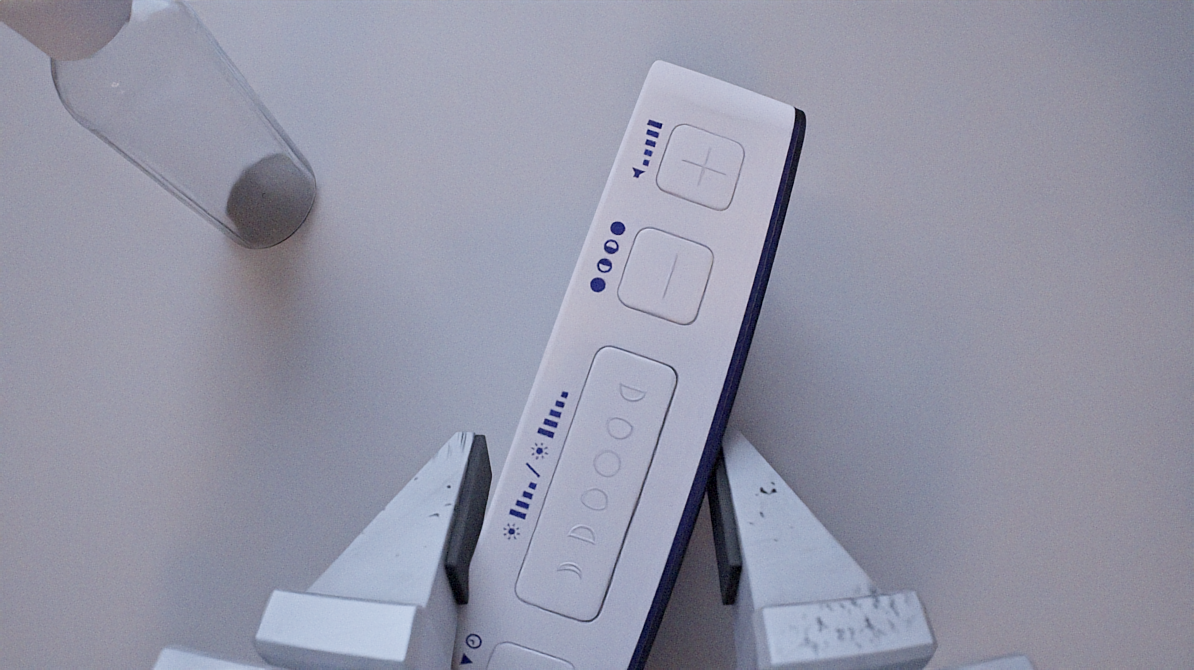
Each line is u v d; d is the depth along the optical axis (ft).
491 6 0.726
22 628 0.555
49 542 0.575
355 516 0.605
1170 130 0.752
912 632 0.246
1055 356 0.668
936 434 0.644
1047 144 0.729
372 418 0.625
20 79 0.692
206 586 0.580
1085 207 0.713
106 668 0.551
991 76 0.745
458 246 0.663
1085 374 0.666
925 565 0.616
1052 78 0.754
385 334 0.642
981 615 0.605
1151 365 0.673
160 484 0.598
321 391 0.628
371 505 0.608
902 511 0.627
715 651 0.593
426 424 0.627
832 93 0.720
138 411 0.613
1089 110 0.748
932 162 0.709
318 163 0.677
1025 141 0.727
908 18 0.755
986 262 0.687
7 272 0.636
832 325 0.663
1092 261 0.698
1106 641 0.600
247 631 0.573
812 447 0.637
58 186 0.662
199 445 0.610
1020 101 0.740
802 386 0.649
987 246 0.691
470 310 0.651
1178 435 0.655
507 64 0.709
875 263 0.679
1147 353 0.676
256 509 0.601
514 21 0.722
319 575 0.591
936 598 0.608
